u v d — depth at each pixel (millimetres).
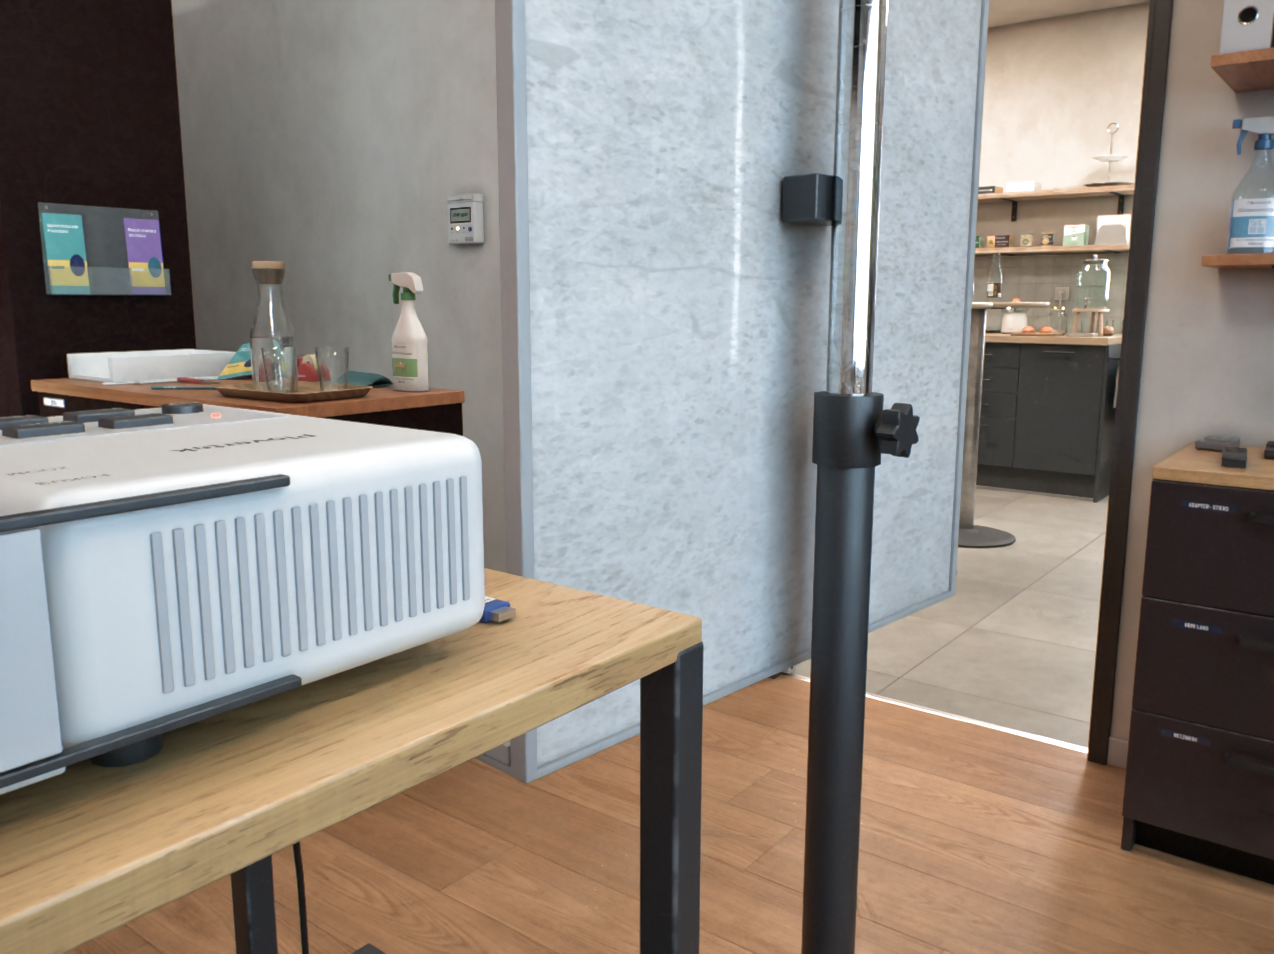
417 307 3774
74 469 352
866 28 865
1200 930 1814
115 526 322
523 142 697
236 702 357
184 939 1784
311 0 3911
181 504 339
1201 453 2087
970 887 1946
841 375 918
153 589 334
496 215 3465
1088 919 1846
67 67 2699
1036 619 3579
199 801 328
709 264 860
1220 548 1878
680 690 509
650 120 789
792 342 960
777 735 2623
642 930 544
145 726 333
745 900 1902
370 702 409
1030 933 1805
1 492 329
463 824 2176
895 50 1029
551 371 746
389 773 365
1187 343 2238
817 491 951
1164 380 2276
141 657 333
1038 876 1983
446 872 1993
